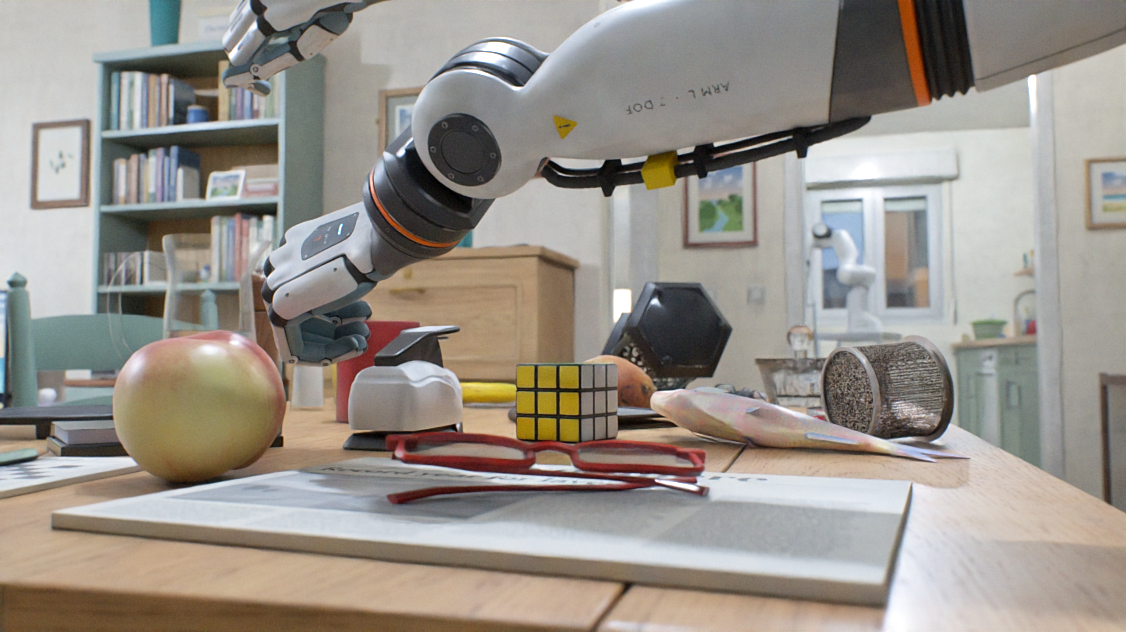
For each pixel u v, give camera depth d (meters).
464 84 0.421
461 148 0.430
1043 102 3.993
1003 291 6.905
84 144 3.790
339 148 3.501
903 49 0.348
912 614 0.222
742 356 4.292
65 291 3.805
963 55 0.347
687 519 0.318
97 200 3.438
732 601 0.234
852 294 5.287
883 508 0.339
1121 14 0.329
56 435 0.638
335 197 3.495
